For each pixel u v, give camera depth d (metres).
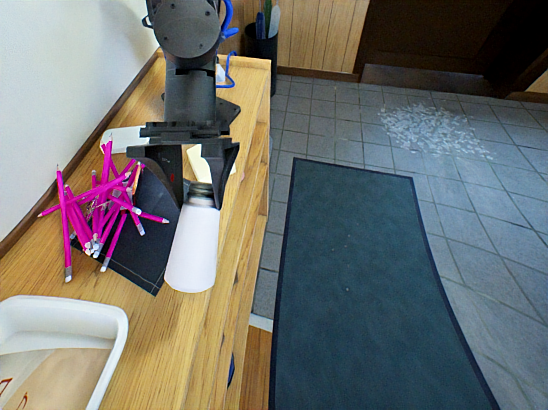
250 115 0.724
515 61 1.905
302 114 1.936
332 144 1.752
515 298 1.256
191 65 0.295
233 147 0.359
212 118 0.335
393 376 1.090
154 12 0.348
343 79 2.147
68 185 0.602
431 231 1.384
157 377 0.409
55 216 0.558
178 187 0.369
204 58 0.285
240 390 1.036
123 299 0.460
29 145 0.527
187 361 0.413
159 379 0.407
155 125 0.312
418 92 2.049
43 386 0.415
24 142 0.517
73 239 0.525
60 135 0.589
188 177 0.605
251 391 1.064
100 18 0.660
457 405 1.082
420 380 1.093
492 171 1.604
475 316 1.205
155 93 0.795
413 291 1.224
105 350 0.423
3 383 0.425
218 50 1.532
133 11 0.776
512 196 1.515
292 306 1.186
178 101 0.322
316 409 1.043
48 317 0.429
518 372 1.149
